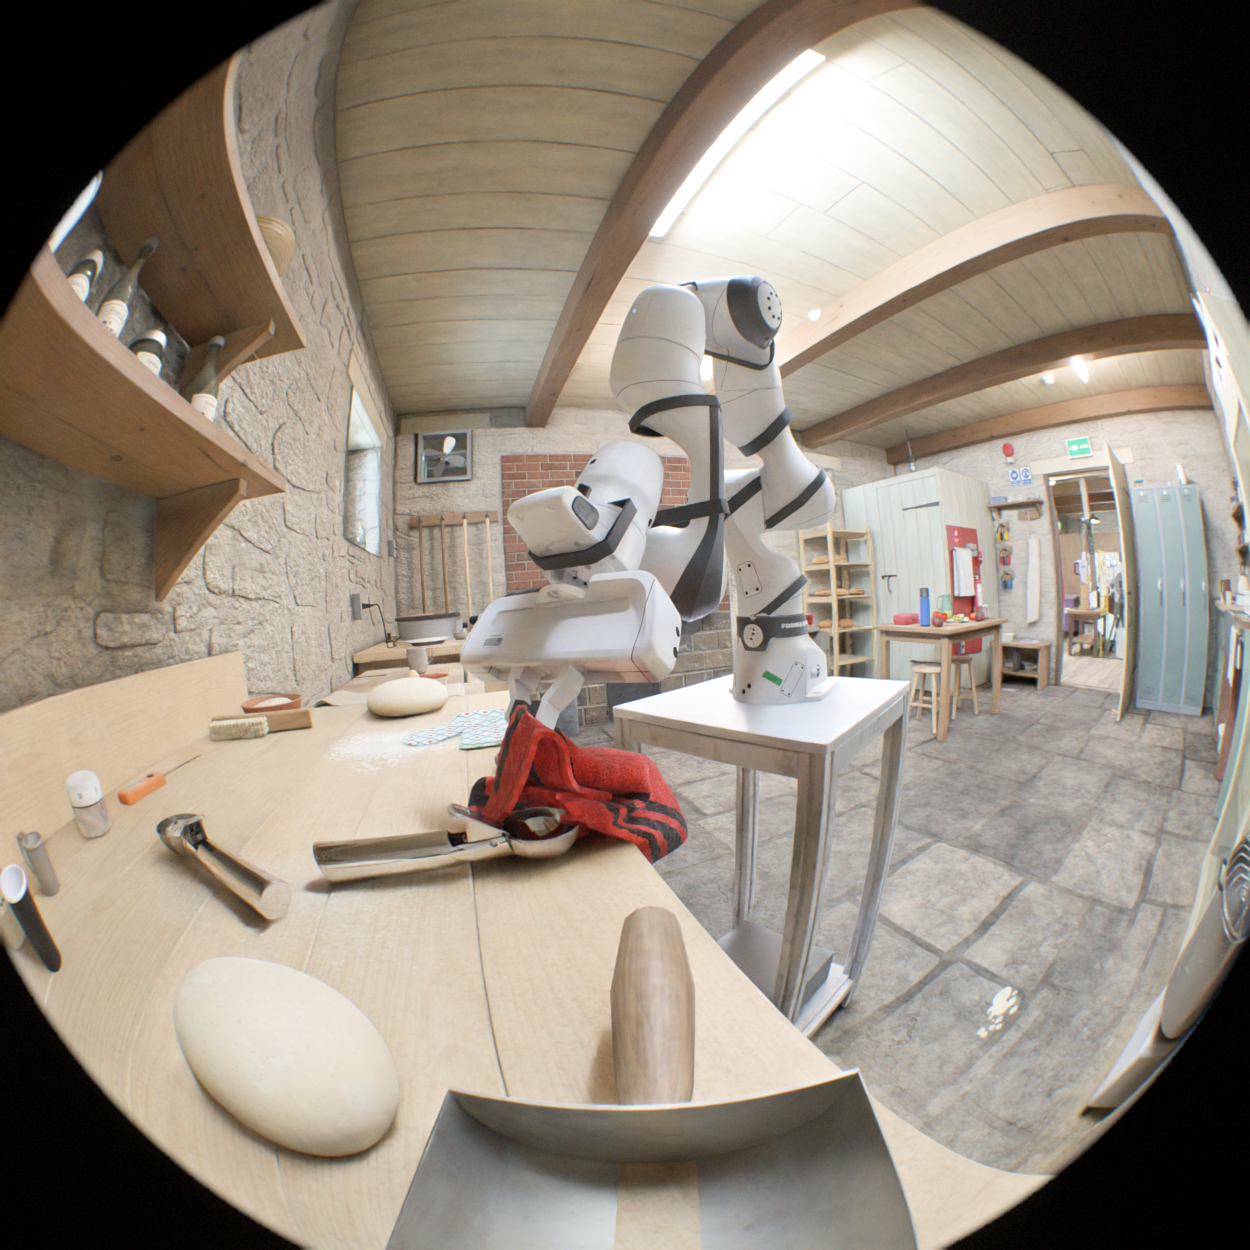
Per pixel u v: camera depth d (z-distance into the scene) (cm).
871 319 195.8
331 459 167.3
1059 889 86.9
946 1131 23.4
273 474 60.5
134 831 22.4
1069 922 68.5
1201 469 92.0
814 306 219.2
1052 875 96.3
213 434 37.7
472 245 155.1
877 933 109.6
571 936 22.8
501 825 31.3
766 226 149.8
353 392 196.4
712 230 157.4
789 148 92.3
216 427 38.2
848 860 156.8
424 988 17.2
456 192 114.9
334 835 33.3
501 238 154.2
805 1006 74.9
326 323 128.0
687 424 49.2
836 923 120.8
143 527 44.5
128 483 34.9
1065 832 115.6
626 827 34.2
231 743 57.6
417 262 157.4
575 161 108.1
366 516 285.1
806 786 54.4
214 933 15.6
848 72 34.0
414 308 197.8
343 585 190.9
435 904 25.3
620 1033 10.4
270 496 105.4
